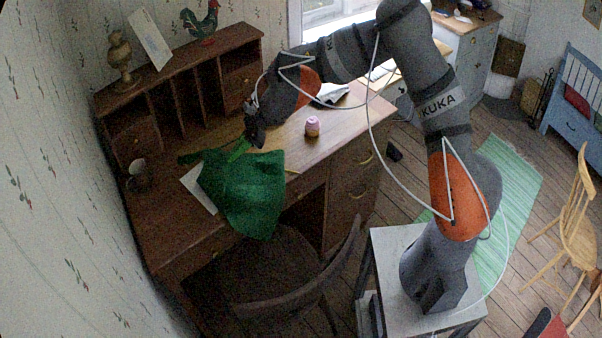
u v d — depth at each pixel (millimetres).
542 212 1830
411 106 2350
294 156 1115
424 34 611
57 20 596
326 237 1496
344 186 1349
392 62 1568
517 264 1585
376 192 1632
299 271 1171
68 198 367
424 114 690
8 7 198
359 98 1344
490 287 1510
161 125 1240
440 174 664
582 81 2104
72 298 237
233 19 1241
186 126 1239
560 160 2201
